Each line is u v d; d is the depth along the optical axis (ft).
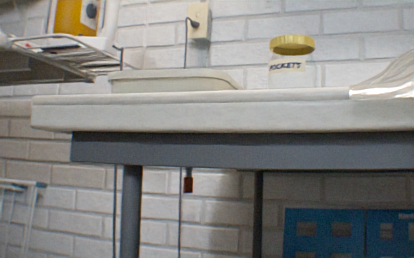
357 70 3.861
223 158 1.473
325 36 4.034
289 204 3.773
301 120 1.339
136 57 4.568
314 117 1.329
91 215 4.330
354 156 1.348
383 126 1.264
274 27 4.187
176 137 1.540
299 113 1.346
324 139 1.388
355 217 3.551
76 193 4.440
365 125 1.280
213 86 1.603
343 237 3.510
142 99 1.519
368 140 1.346
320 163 1.375
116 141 1.609
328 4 4.079
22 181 4.496
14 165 4.756
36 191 4.491
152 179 4.202
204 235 3.926
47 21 2.947
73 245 4.316
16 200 4.642
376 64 3.822
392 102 1.270
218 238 3.882
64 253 4.309
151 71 1.614
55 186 4.539
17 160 4.776
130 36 4.651
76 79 3.531
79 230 4.316
